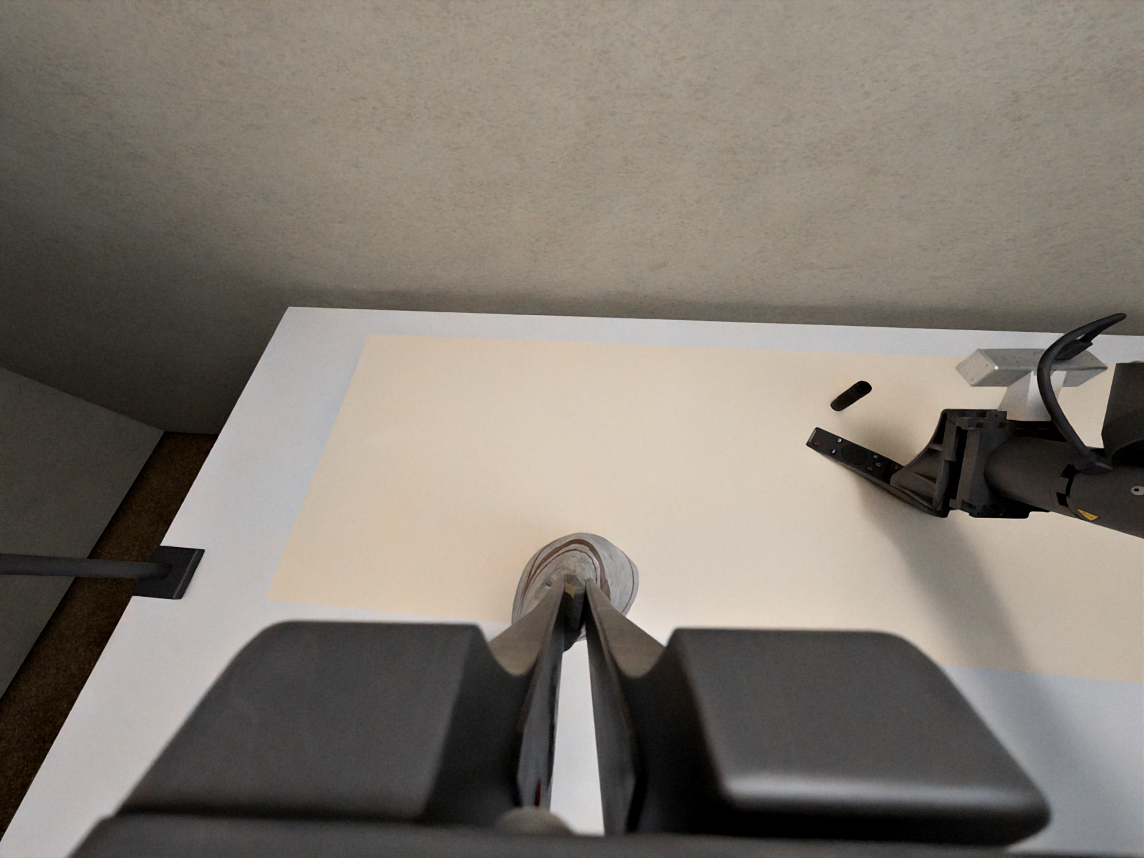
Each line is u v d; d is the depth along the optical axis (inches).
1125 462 9.65
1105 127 14.29
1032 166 15.69
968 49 12.66
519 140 16.37
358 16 13.13
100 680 16.30
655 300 24.50
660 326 23.96
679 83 14.12
